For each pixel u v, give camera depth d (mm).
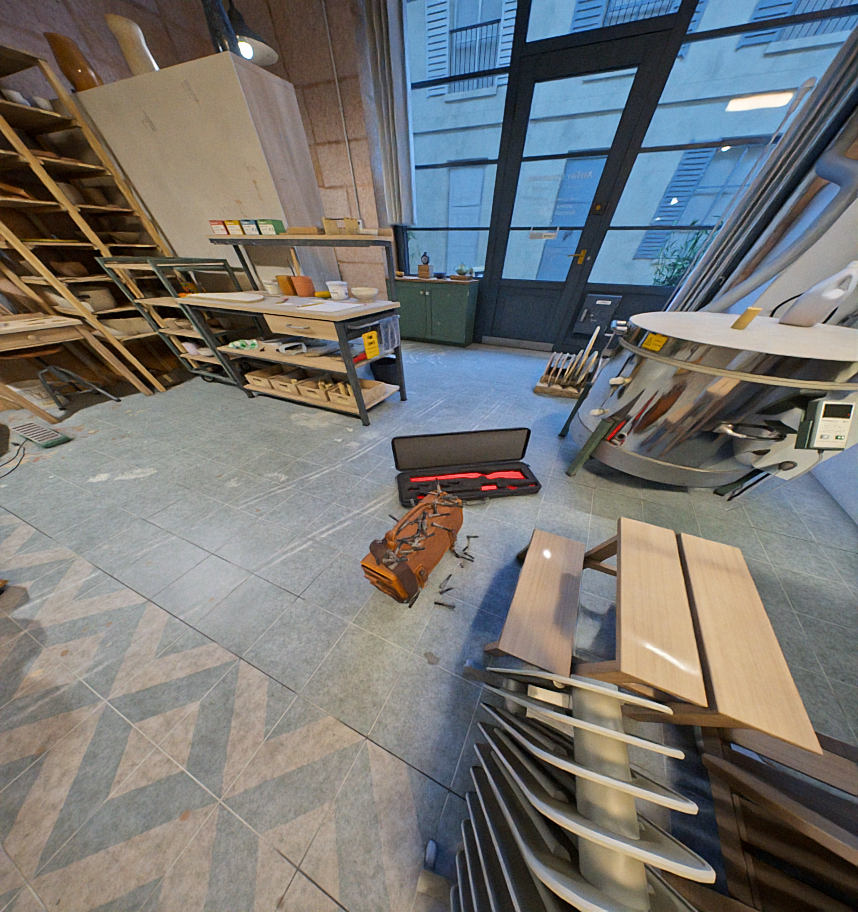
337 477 1390
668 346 859
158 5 1783
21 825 544
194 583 940
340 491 1310
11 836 533
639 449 1092
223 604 886
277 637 814
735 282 2064
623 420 1083
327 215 2773
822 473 1431
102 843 529
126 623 837
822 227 1327
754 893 441
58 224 1781
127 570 973
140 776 596
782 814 345
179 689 715
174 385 2272
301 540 1086
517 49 1816
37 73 1541
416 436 1230
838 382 713
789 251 1358
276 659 770
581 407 1363
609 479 1413
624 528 618
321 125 2272
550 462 1520
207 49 2026
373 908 481
